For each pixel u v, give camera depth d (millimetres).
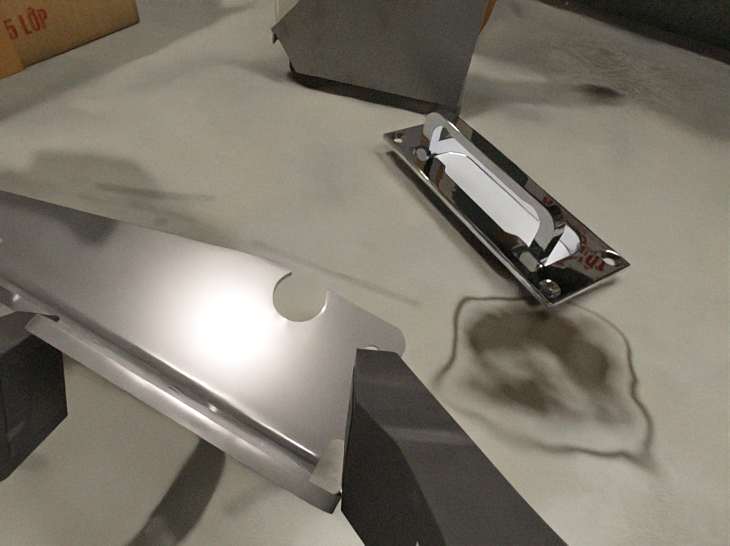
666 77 439
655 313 247
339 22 312
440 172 279
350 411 93
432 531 62
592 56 451
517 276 234
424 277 246
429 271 249
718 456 199
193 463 174
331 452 182
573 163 330
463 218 256
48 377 99
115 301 141
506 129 349
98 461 171
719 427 208
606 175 325
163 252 147
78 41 354
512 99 379
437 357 215
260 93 343
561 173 320
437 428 80
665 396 215
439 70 321
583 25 500
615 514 179
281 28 323
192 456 176
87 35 358
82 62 344
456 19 295
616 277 262
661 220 299
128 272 144
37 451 171
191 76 348
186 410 81
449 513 63
